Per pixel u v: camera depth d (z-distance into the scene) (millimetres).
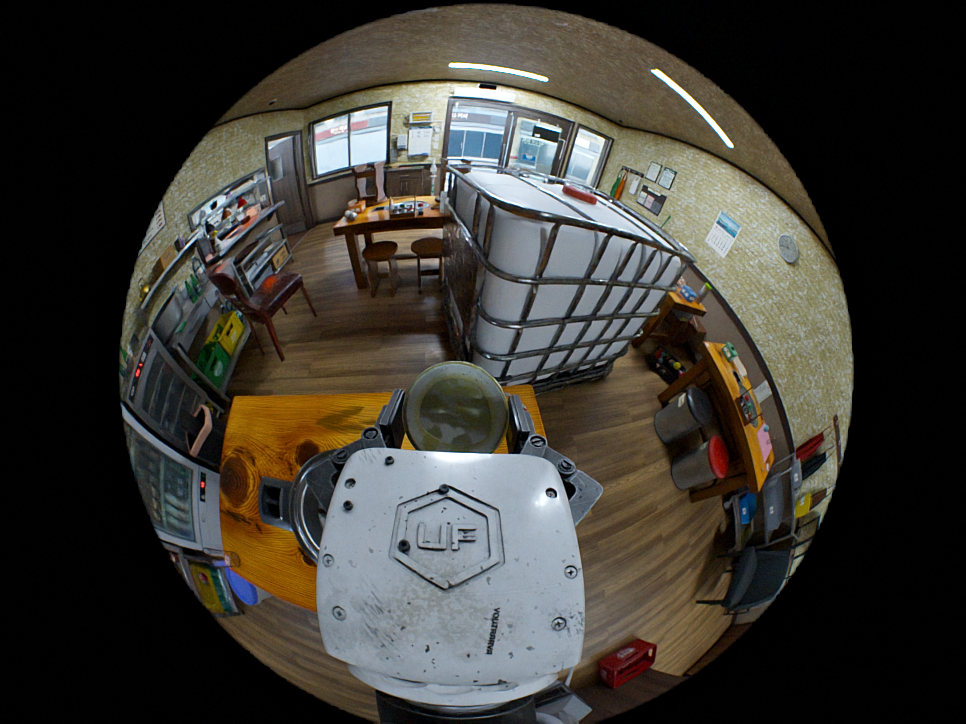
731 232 1126
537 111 1897
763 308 995
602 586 860
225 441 424
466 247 828
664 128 1030
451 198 1051
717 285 1581
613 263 736
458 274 1035
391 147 2214
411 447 587
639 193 2344
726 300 1496
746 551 467
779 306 765
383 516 66
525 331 950
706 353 1148
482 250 769
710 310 1760
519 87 1481
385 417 128
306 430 547
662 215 2092
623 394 1687
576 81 845
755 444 726
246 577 185
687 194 1518
